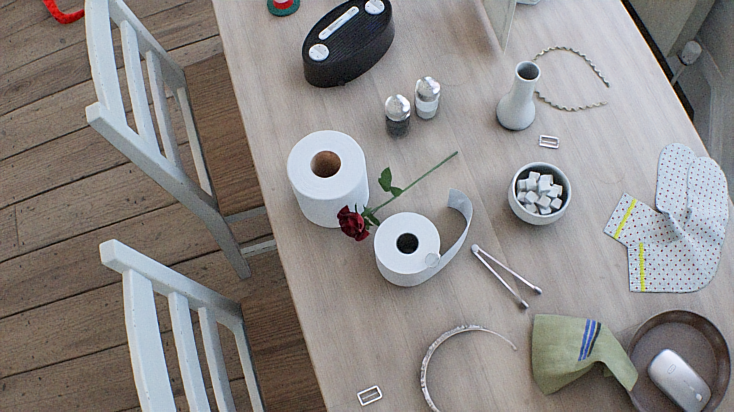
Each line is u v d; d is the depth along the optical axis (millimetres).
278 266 1749
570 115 1044
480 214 988
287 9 1125
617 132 1032
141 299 866
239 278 1740
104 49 1021
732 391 875
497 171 1012
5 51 2054
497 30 1069
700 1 1525
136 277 872
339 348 923
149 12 2073
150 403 786
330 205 900
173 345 1678
